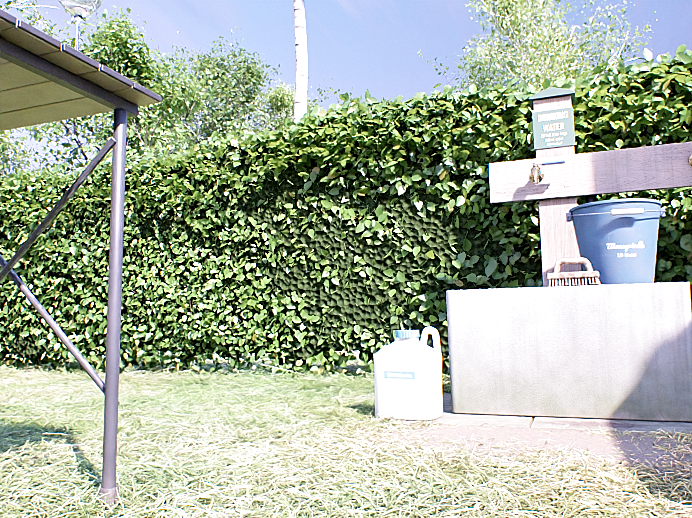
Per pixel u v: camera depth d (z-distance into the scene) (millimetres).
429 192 2799
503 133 2658
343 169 2983
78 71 944
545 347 1821
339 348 2895
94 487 1009
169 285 3254
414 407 1773
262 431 1598
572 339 1796
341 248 2941
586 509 906
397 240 2838
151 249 3376
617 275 1879
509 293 1874
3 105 1081
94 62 929
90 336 3431
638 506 918
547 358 1816
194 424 1724
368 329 2845
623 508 923
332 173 2965
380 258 2864
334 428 1605
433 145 2729
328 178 2963
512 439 1448
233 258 3174
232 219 3192
